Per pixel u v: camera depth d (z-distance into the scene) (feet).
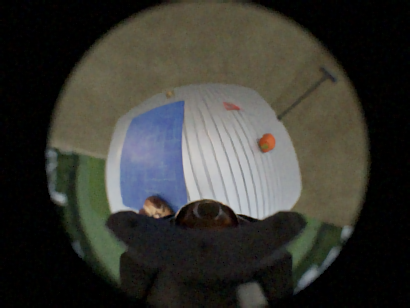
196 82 1.602
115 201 0.481
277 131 1.051
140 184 0.659
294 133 2.163
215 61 0.882
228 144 0.863
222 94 1.147
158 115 0.921
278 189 0.758
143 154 0.757
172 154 0.785
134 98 1.086
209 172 0.775
